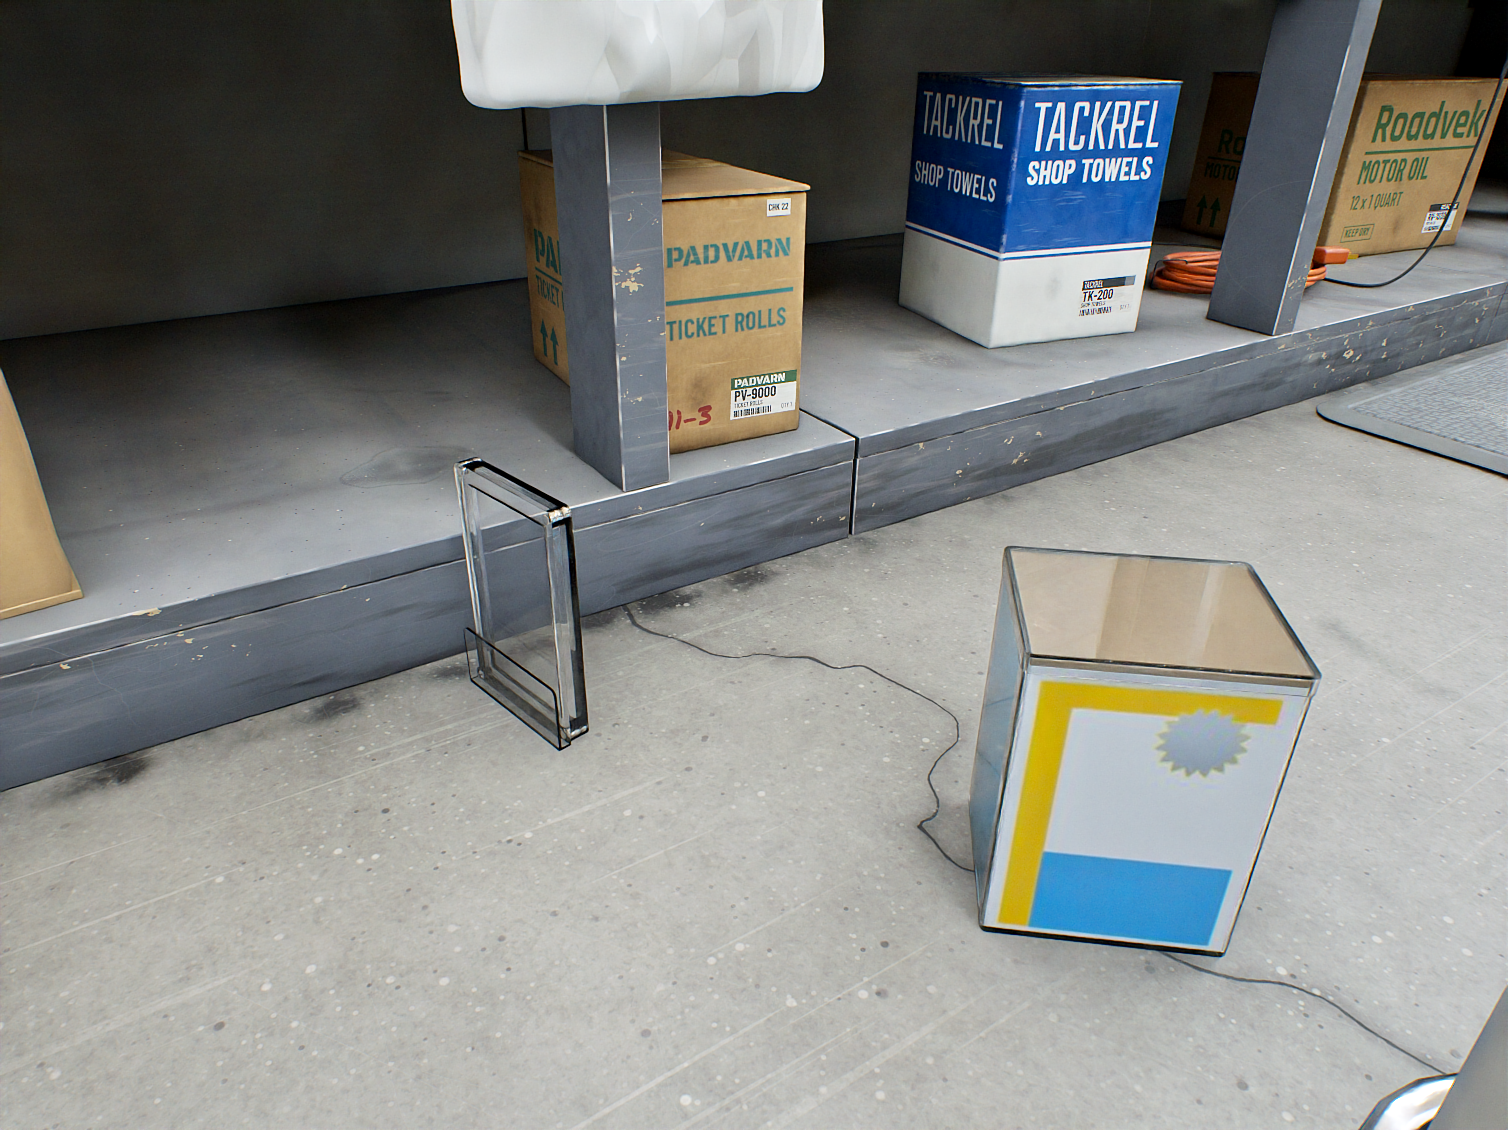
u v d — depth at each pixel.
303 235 1.189
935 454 0.919
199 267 1.144
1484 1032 0.093
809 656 0.733
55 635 0.575
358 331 1.116
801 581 0.830
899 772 0.622
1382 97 1.421
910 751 0.640
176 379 0.964
